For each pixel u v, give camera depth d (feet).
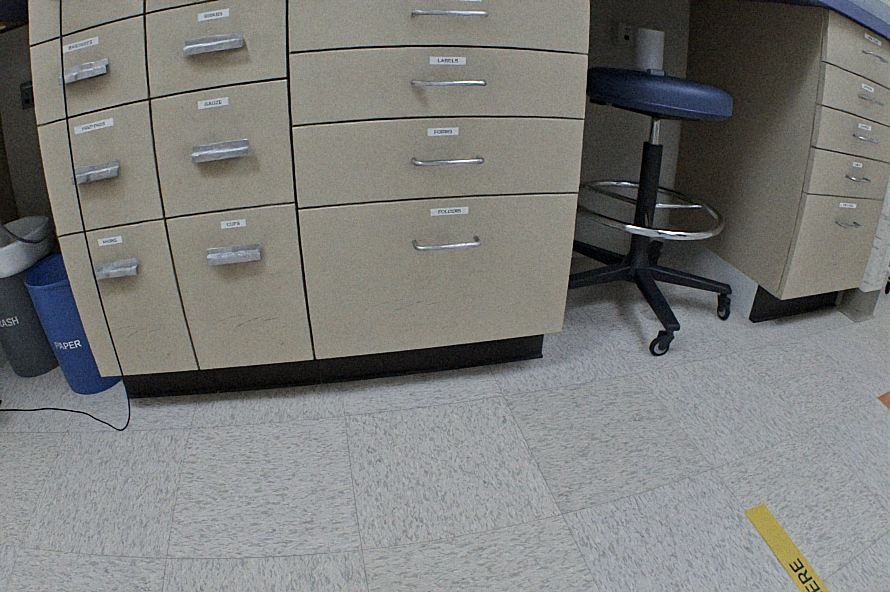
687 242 4.948
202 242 2.473
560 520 2.368
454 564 2.148
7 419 2.662
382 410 3.121
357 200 2.573
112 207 2.249
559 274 3.048
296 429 2.934
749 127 3.752
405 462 2.737
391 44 2.233
